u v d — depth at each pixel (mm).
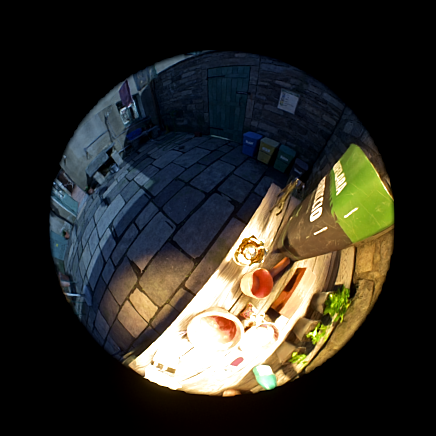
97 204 1443
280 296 255
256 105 1137
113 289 827
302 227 208
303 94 458
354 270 192
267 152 1595
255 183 1579
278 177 1678
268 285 251
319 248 176
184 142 2214
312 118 747
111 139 1405
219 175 1630
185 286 986
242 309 253
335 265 288
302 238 208
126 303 785
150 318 763
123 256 1058
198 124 2164
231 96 1145
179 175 1640
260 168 1751
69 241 923
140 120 1788
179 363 132
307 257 231
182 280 1011
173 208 1369
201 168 1706
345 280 201
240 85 839
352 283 169
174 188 1517
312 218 177
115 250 1077
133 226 1247
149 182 1597
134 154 2208
